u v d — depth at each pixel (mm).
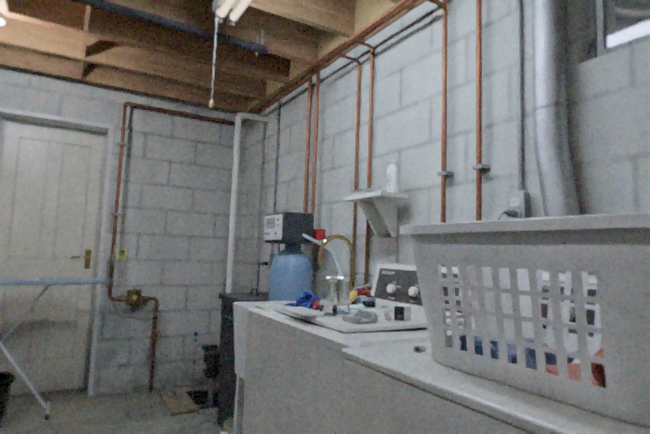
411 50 2105
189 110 3752
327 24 2309
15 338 3212
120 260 3406
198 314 3686
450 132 1847
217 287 3782
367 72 2411
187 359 3617
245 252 3793
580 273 608
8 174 3241
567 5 1439
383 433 835
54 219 3375
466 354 794
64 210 3424
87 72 3170
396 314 1296
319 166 2791
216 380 3728
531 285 674
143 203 3518
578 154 1371
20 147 3301
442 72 1851
